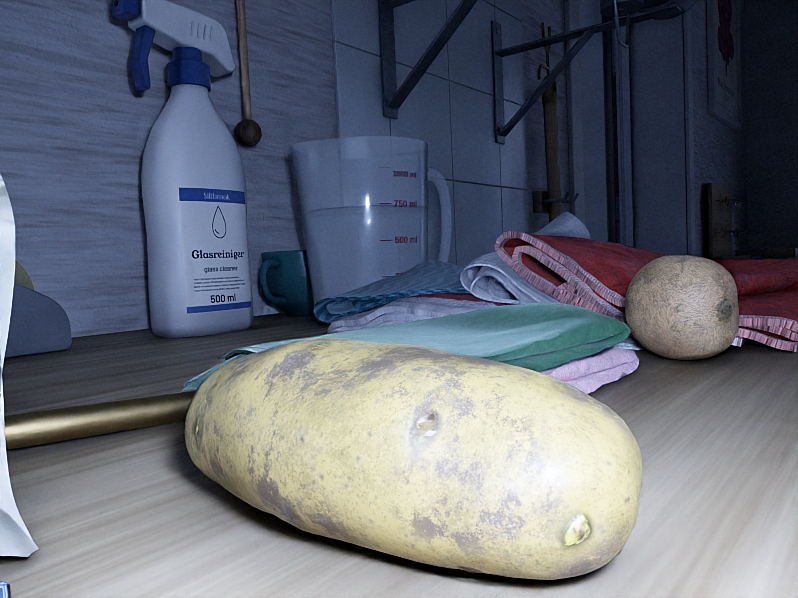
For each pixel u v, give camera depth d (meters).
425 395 0.101
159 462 0.175
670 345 0.287
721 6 2.432
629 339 0.342
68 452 0.189
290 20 0.747
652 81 2.120
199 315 0.504
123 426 0.204
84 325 0.560
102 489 0.155
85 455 0.185
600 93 2.214
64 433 0.192
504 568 0.093
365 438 0.099
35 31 0.528
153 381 0.306
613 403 0.219
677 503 0.131
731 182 2.631
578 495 0.089
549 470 0.090
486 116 1.080
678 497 0.134
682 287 0.279
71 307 0.551
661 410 0.207
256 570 0.110
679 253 2.109
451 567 0.101
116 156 0.582
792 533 0.115
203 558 0.116
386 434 0.098
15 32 0.516
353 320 0.404
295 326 0.554
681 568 0.104
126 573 0.111
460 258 1.017
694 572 0.103
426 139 0.945
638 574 0.103
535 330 0.248
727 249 2.419
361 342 0.130
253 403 0.118
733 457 0.158
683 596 0.096
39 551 0.122
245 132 0.621
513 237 0.384
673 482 0.143
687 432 0.181
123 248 0.588
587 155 2.260
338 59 0.798
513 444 0.093
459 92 1.015
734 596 0.095
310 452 0.103
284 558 0.114
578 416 0.097
